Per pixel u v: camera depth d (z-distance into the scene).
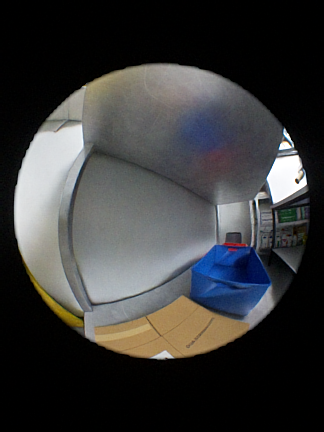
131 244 0.295
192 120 0.116
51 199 0.106
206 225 0.824
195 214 0.658
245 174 0.271
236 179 0.343
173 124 0.137
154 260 0.353
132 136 0.172
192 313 0.121
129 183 0.314
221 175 0.345
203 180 0.430
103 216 0.239
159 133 0.169
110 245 0.241
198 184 0.488
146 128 0.150
